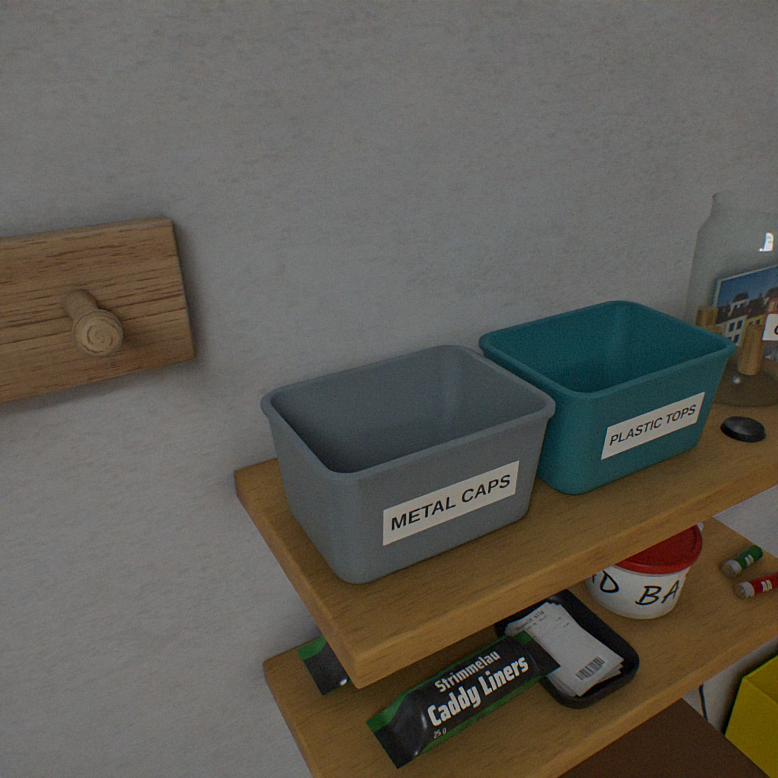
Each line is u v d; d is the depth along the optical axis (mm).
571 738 529
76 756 541
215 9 383
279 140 430
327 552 400
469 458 389
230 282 450
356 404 466
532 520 449
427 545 407
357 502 361
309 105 431
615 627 625
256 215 441
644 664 589
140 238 394
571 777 750
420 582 401
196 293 442
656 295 673
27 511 443
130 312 408
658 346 541
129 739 561
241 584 556
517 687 541
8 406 412
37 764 525
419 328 543
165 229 399
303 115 431
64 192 382
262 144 426
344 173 460
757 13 591
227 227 435
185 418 473
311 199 456
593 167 567
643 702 556
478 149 505
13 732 503
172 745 588
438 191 502
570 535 435
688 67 576
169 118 394
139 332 415
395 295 519
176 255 409
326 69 427
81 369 407
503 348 515
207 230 430
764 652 1204
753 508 961
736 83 612
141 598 513
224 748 621
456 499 400
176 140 400
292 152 437
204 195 420
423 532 399
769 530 1016
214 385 474
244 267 451
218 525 522
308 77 423
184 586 528
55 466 441
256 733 634
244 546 542
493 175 521
